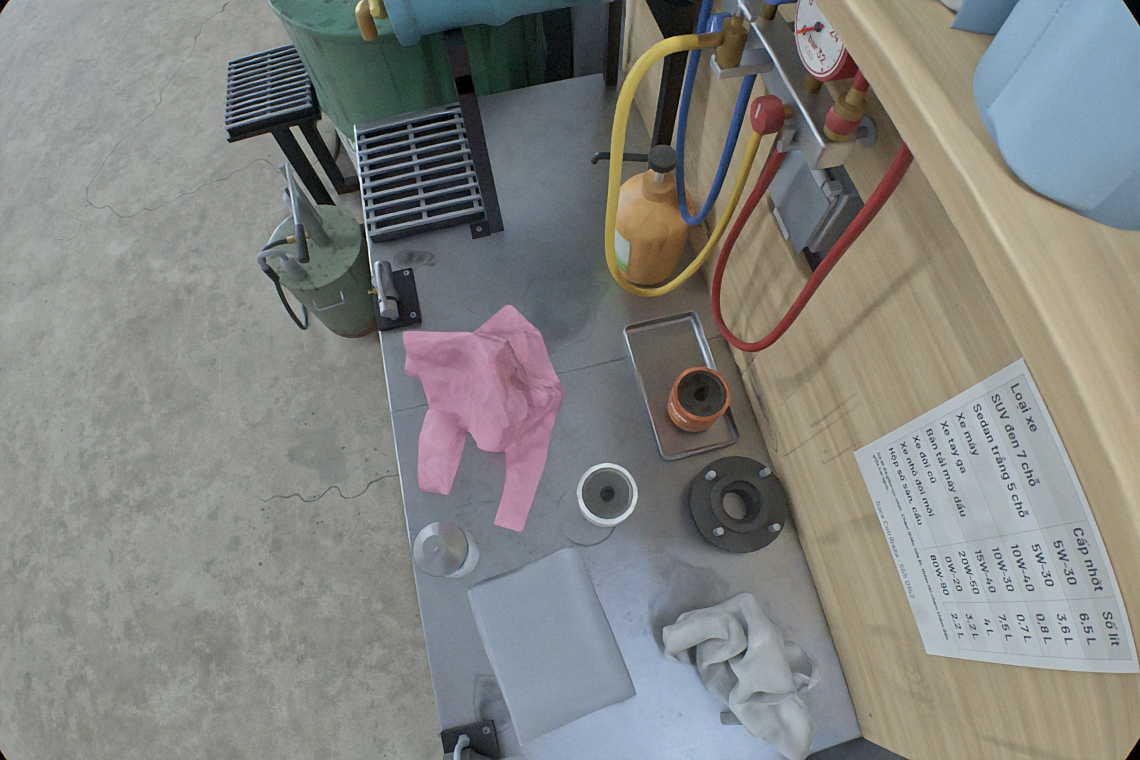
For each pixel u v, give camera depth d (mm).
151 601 1585
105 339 1890
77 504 1688
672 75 751
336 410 1778
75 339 1895
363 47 1007
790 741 680
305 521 1662
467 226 990
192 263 1985
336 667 1521
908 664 565
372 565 1615
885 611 596
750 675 671
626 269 908
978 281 375
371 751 1446
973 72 219
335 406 1783
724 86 691
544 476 837
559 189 1013
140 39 2451
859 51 238
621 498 745
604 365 895
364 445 1737
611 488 756
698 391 806
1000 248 192
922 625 523
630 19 977
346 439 1745
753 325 786
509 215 996
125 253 2013
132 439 1760
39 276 1997
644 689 737
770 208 662
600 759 708
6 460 1743
